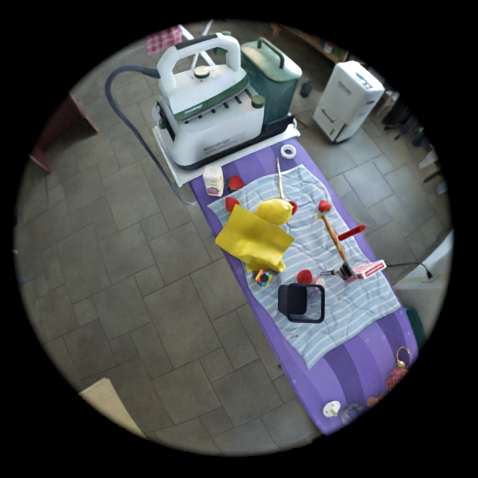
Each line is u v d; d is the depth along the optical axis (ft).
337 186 4.724
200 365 3.759
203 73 1.321
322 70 5.846
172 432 3.387
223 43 1.150
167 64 1.136
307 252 1.669
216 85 1.389
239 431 3.417
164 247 4.348
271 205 1.492
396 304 1.555
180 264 4.257
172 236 4.410
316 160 4.903
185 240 4.387
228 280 4.175
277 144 1.952
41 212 4.576
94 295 4.080
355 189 4.709
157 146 5.009
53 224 4.488
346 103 3.859
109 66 6.047
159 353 3.808
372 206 4.601
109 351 3.795
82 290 4.102
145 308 4.029
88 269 4.220
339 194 4.670
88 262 4.259
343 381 1.410
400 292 3.559
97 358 3.748
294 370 1.452
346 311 1.547
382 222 4.498
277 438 3.359
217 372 3.727
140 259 4.282
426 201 4.659
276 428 3.425
